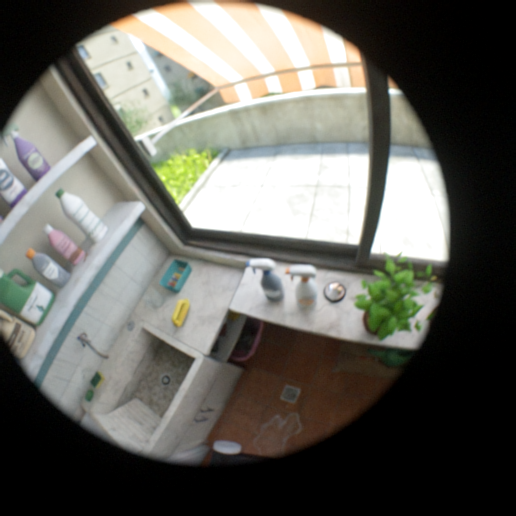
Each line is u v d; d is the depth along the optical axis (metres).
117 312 1.090
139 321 1.125
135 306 1.198
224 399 1.213
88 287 0.939
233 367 1.226
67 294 0.663
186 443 0.875
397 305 0.399
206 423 1.047
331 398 1.040
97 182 0.941
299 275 0.605
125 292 1.134
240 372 1.348
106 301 1.030
